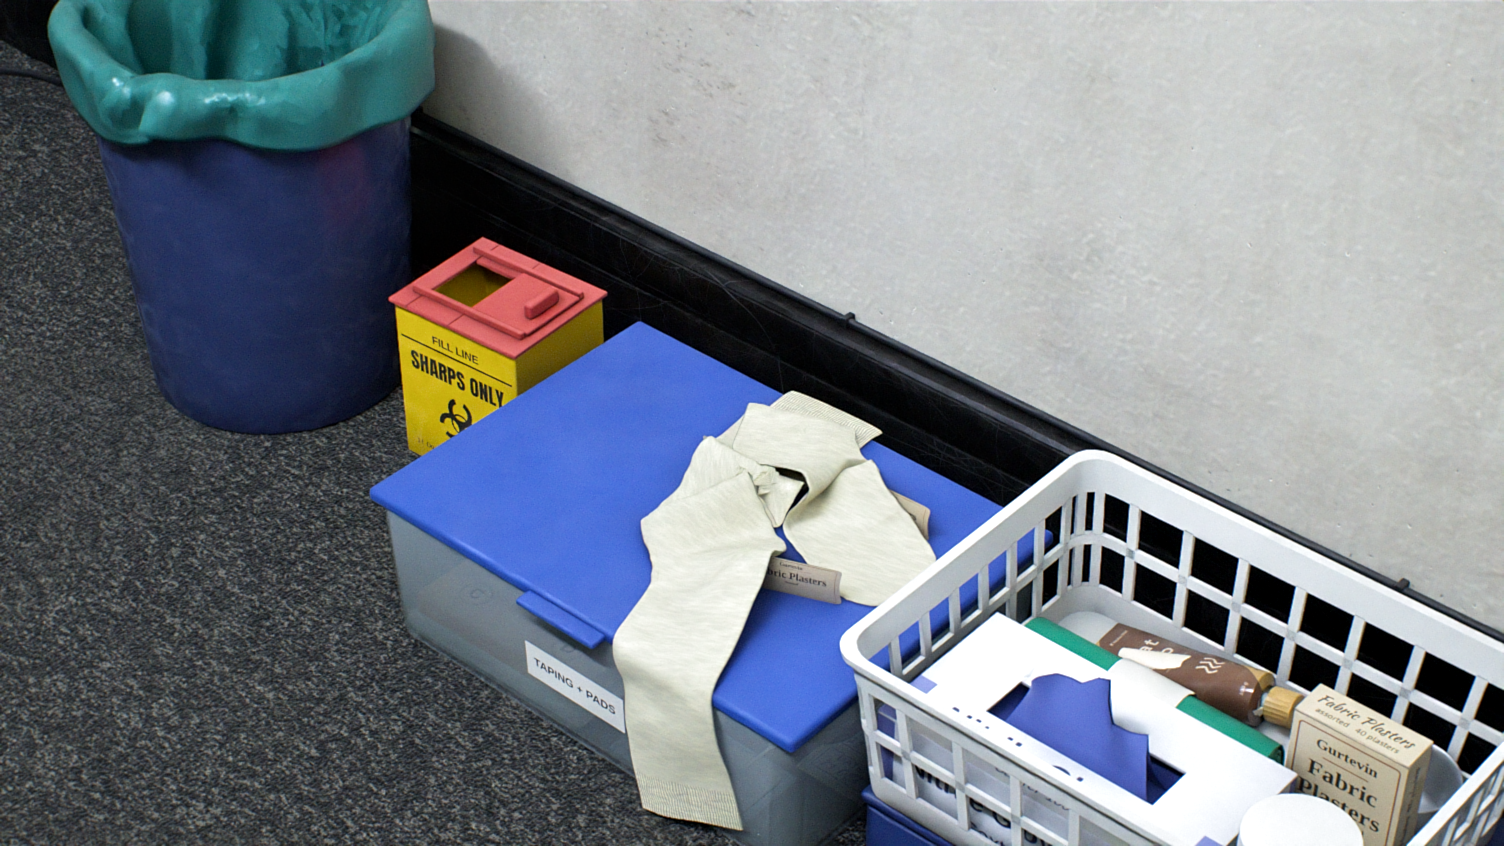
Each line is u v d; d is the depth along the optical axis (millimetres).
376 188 1990
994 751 1513
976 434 1892
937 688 1614
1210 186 1680
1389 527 1709
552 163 2128
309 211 1954
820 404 1893
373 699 1835
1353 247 1625
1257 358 1719
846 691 1652
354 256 2005
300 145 1894
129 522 1991
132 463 2050
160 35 2067
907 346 1932
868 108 1856
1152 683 1645
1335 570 1625
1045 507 1699
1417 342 1626
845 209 1919
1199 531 1686
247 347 2020
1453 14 1502
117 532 1982
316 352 2037
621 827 1736
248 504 2009
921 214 1868
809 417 1860
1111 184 1735
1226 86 1635
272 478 2035
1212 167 1671
